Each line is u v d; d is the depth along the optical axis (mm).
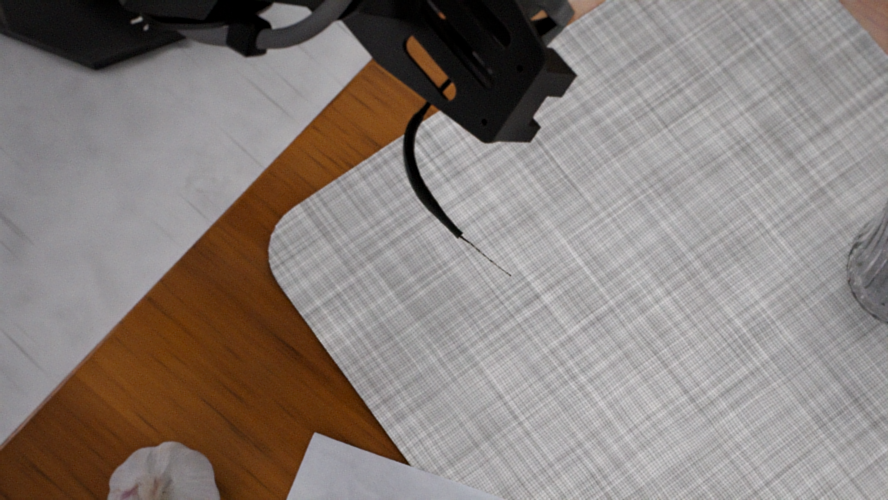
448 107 494
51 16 852
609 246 662
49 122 844
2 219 828
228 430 640
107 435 639
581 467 634
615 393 643
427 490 629
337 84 852
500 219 665
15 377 802
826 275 659
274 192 671
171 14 424
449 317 652
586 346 649
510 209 666
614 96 682
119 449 638
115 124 844
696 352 649
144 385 646
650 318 653
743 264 660
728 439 638
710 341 650
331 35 860
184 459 599
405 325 651
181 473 594
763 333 651
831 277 659
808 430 639
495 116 483
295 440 639
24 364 804
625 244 662
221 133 843
